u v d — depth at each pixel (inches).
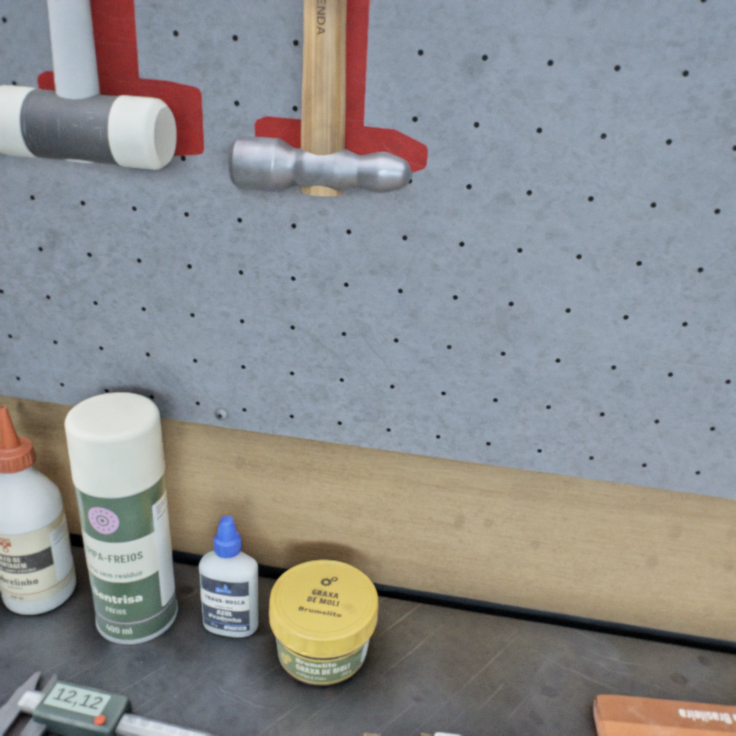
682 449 20.75
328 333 20.87
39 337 22.54
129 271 20.99
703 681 23.19
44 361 22.93
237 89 18.17
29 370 23.19
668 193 17.66
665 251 18.30
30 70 18.79
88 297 21.61
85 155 16.79
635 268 18.62
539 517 23.65
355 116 17.94
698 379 19.71
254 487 24.98
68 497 26.59
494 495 23.54
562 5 16.21
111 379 22.83
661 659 23.86
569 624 25.58
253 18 17.36
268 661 22.88
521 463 21.83
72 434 19.80
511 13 16.44
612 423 20.73
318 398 21.93
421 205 18.76
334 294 20.29
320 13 14.93
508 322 19.84
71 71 16.25
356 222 19.24
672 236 18.11
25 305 22.09
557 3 16.21
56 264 21.27
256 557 26.46
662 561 23.67
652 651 24.13
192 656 22.88
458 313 19.96
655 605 24.53
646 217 18.00
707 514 22.59
